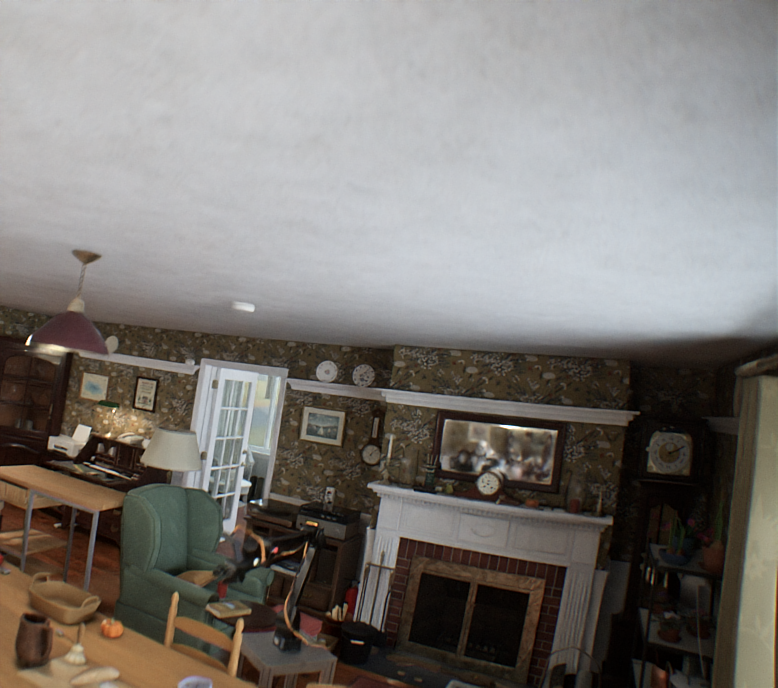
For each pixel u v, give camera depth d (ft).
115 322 21.763
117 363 21.794
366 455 15.852
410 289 6.972
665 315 6.339
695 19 1.575
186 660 6.748
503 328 9.236
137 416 20.655
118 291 11.482
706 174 2.609
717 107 2.016
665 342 8.500
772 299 4.797
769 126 2.048
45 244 7.433
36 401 23.555
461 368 13.597
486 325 9.146
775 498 6.030
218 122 3.068
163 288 10.040
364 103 2.624
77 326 7.182
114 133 3.405
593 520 10.525
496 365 13.163
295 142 3.188
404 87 2.421
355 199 3.993
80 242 6.955
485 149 2.879
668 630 7.925
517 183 3.240
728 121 2.092
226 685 6.214
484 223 4.066
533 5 1.725
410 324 10.268
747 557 5.999
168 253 6.862
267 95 2.691
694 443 10.991
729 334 7.005
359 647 11.491
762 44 1.599
